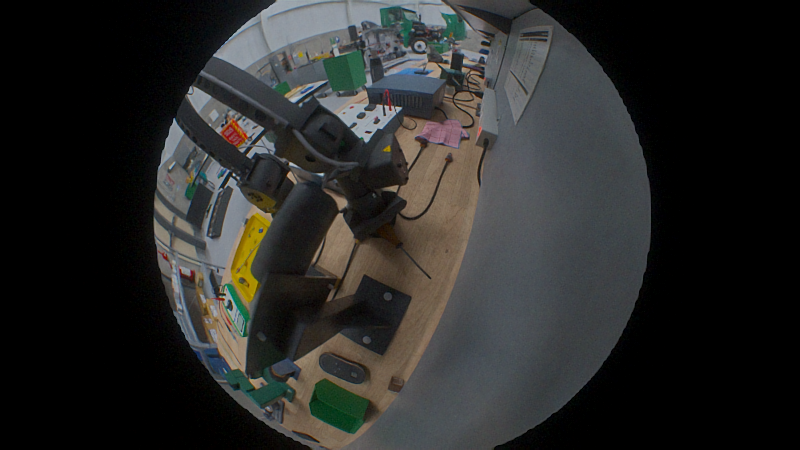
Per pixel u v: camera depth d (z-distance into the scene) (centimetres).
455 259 30.1
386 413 11.6
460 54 57.1
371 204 24.3
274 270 9.6
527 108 12.8
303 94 114.6
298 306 11.4
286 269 10.4
